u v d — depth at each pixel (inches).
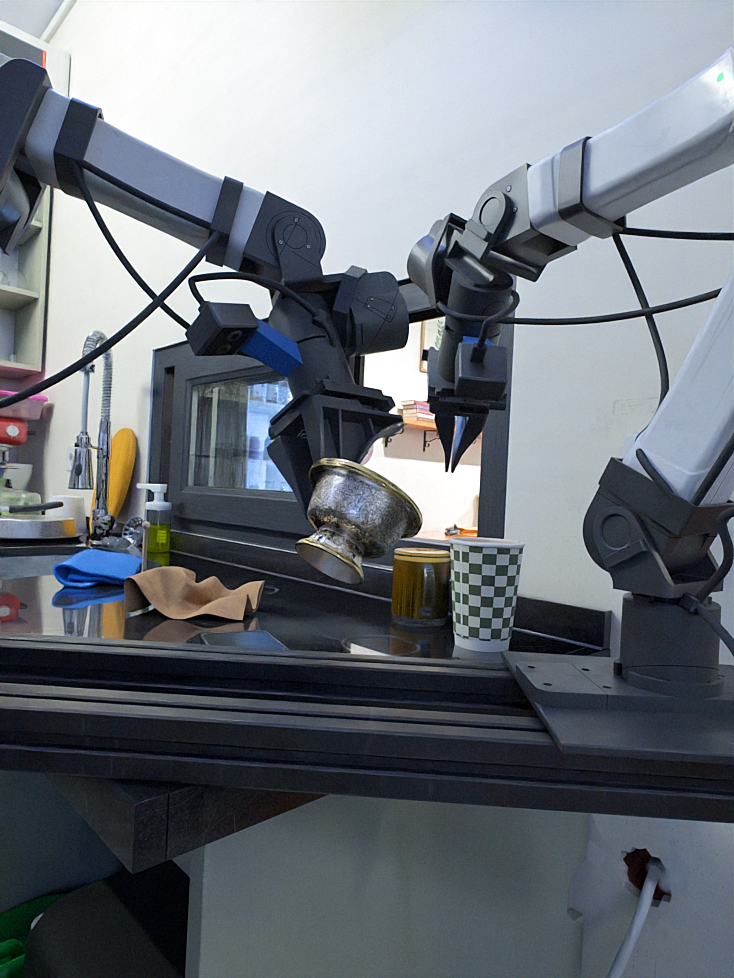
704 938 26.65
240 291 55.15
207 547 56.13
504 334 35.52
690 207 28.13
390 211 41.95
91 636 27.45
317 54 48.36
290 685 19.64
